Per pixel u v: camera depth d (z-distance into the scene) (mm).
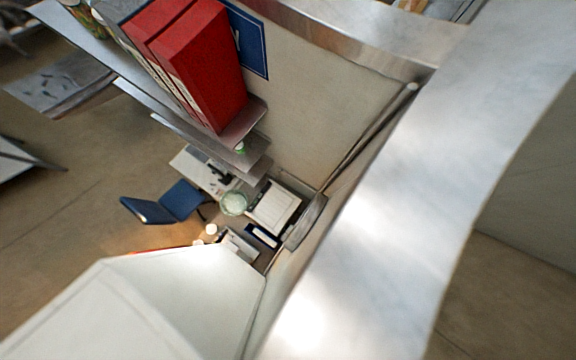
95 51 915
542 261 2326
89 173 2787
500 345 2104
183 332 294
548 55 354
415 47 379
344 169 787
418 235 271
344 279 255
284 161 1245
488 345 2101
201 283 445
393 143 318
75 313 302
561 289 2253
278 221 1425
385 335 237
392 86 429
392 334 237
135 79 873
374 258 263
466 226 274
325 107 599
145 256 404
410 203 286
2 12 3110
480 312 2175
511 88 340
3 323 2283
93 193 2692
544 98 331
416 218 279
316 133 747
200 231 2488
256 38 547
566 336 2144
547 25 371
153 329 291
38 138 2963
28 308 2308
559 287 2257
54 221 2586
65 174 2787
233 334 363
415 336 237
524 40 366
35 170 2810
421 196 289
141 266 366
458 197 287
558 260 2220
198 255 582
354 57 423
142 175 2764
